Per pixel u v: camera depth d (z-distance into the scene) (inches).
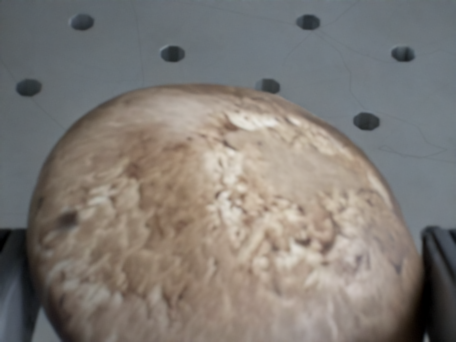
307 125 5.76
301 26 12.67
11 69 11.92
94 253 5.21
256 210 5.21
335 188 5.46
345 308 5.11
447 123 11.62
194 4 12.60
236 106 5.65
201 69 11.99
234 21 12.45
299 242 5.17
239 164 5.34
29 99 11.66
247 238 5.13
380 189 5.70
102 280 5.16
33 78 11.85
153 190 5.26
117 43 12.20
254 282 5.04
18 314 5.47
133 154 5.38
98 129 5.57
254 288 5.03
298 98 11.78
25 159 11.18
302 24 12.66
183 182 5.25
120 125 5.53
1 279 5.35
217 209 5.18
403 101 11.79
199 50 12.17
